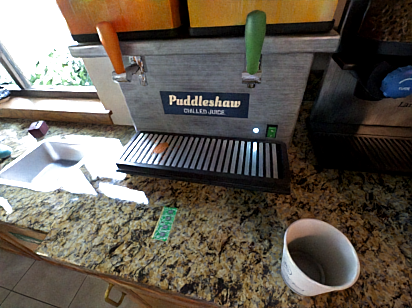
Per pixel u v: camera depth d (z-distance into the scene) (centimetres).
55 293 106.7
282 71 34.9
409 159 41.1
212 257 31.3
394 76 30.6
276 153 44.2
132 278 29.9
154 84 42.6
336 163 41.9
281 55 33.2
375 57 32.5
